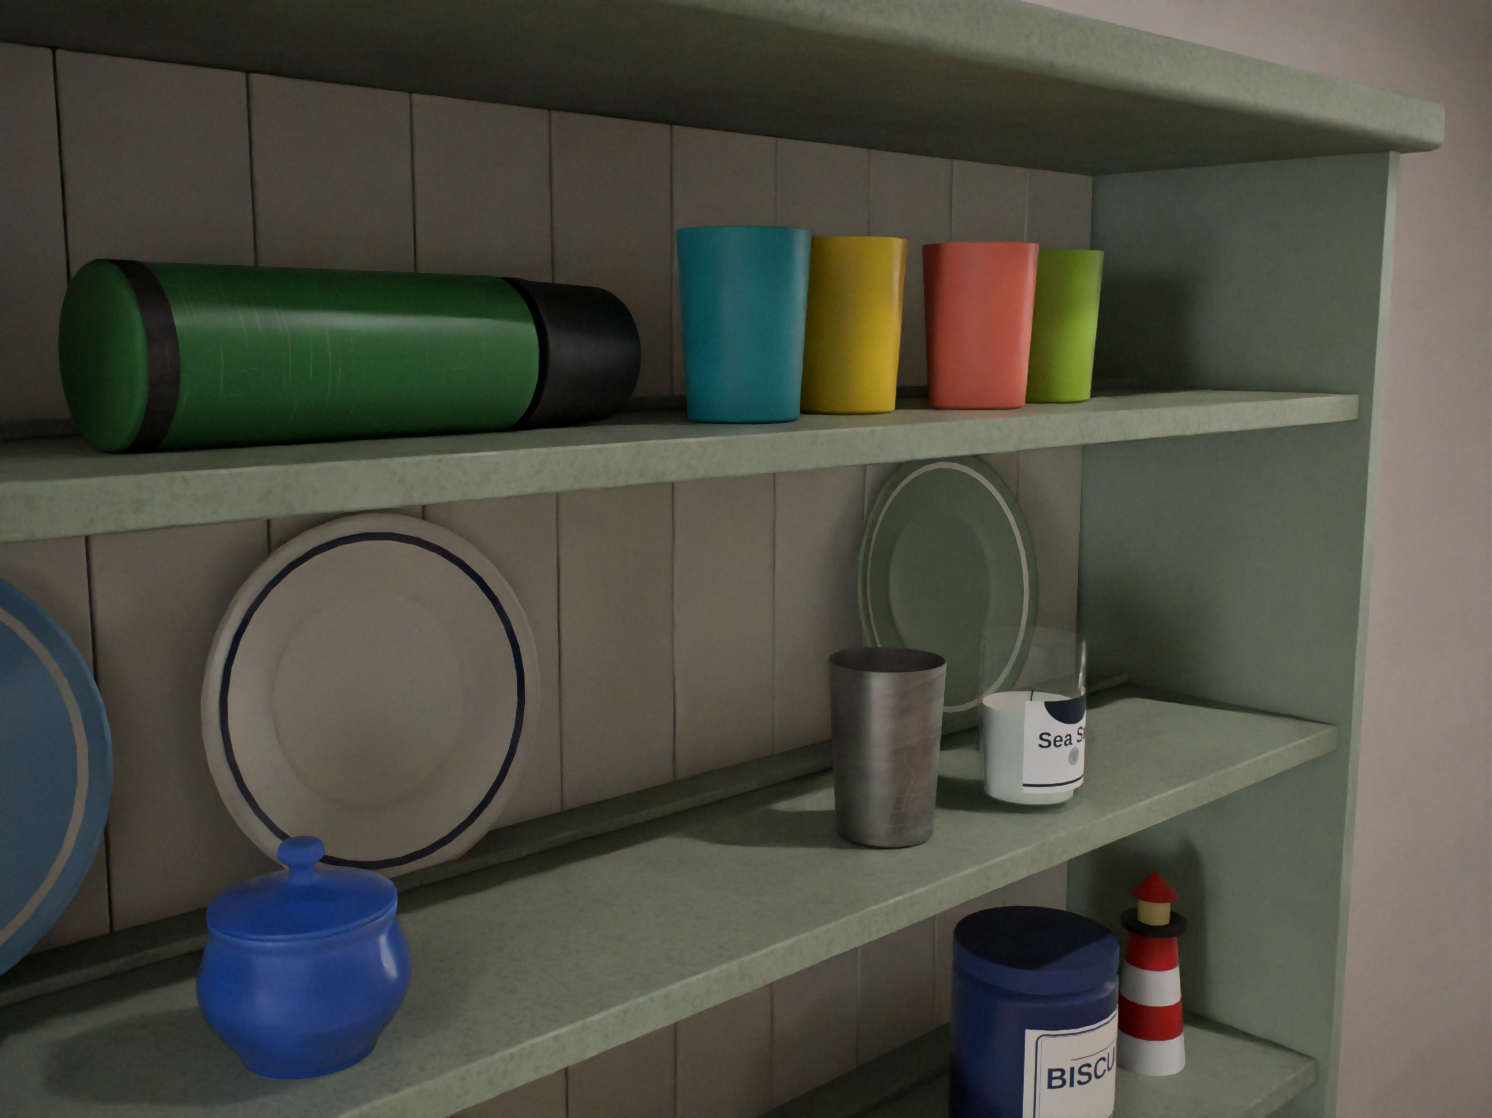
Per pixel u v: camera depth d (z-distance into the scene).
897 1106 1.130
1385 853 1.897
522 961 0.728
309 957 0.596
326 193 0.799
